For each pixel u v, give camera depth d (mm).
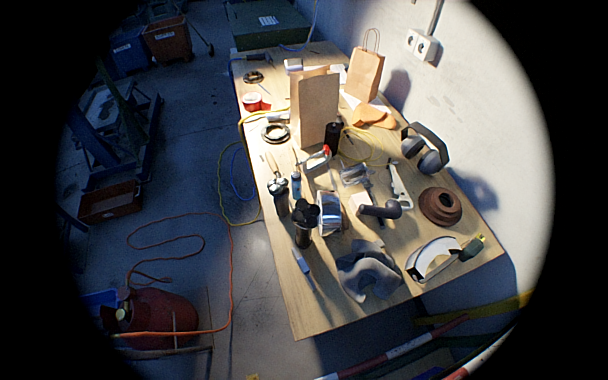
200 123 2214
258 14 1603
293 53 1310
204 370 1079
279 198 575
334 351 1154
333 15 1380
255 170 787
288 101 1021
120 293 814
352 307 542
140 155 1794
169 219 1601
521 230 580
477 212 696
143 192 1734
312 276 585
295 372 1093
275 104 1007
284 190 579
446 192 688
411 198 726
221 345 1159
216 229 1563
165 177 1822
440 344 954
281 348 1161
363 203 631
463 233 654
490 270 721
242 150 1999
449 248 560
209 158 1943
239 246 1495
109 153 1613
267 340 1183
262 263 1433
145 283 1333
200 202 1687
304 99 689
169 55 2843
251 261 1439
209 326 1203
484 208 708
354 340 1185
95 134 1453
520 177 557
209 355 1125
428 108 853
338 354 1145
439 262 604
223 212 1629
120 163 1745
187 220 1599
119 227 1551
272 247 629
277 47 1362
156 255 1443
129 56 2629
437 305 1074
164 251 1461
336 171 788
